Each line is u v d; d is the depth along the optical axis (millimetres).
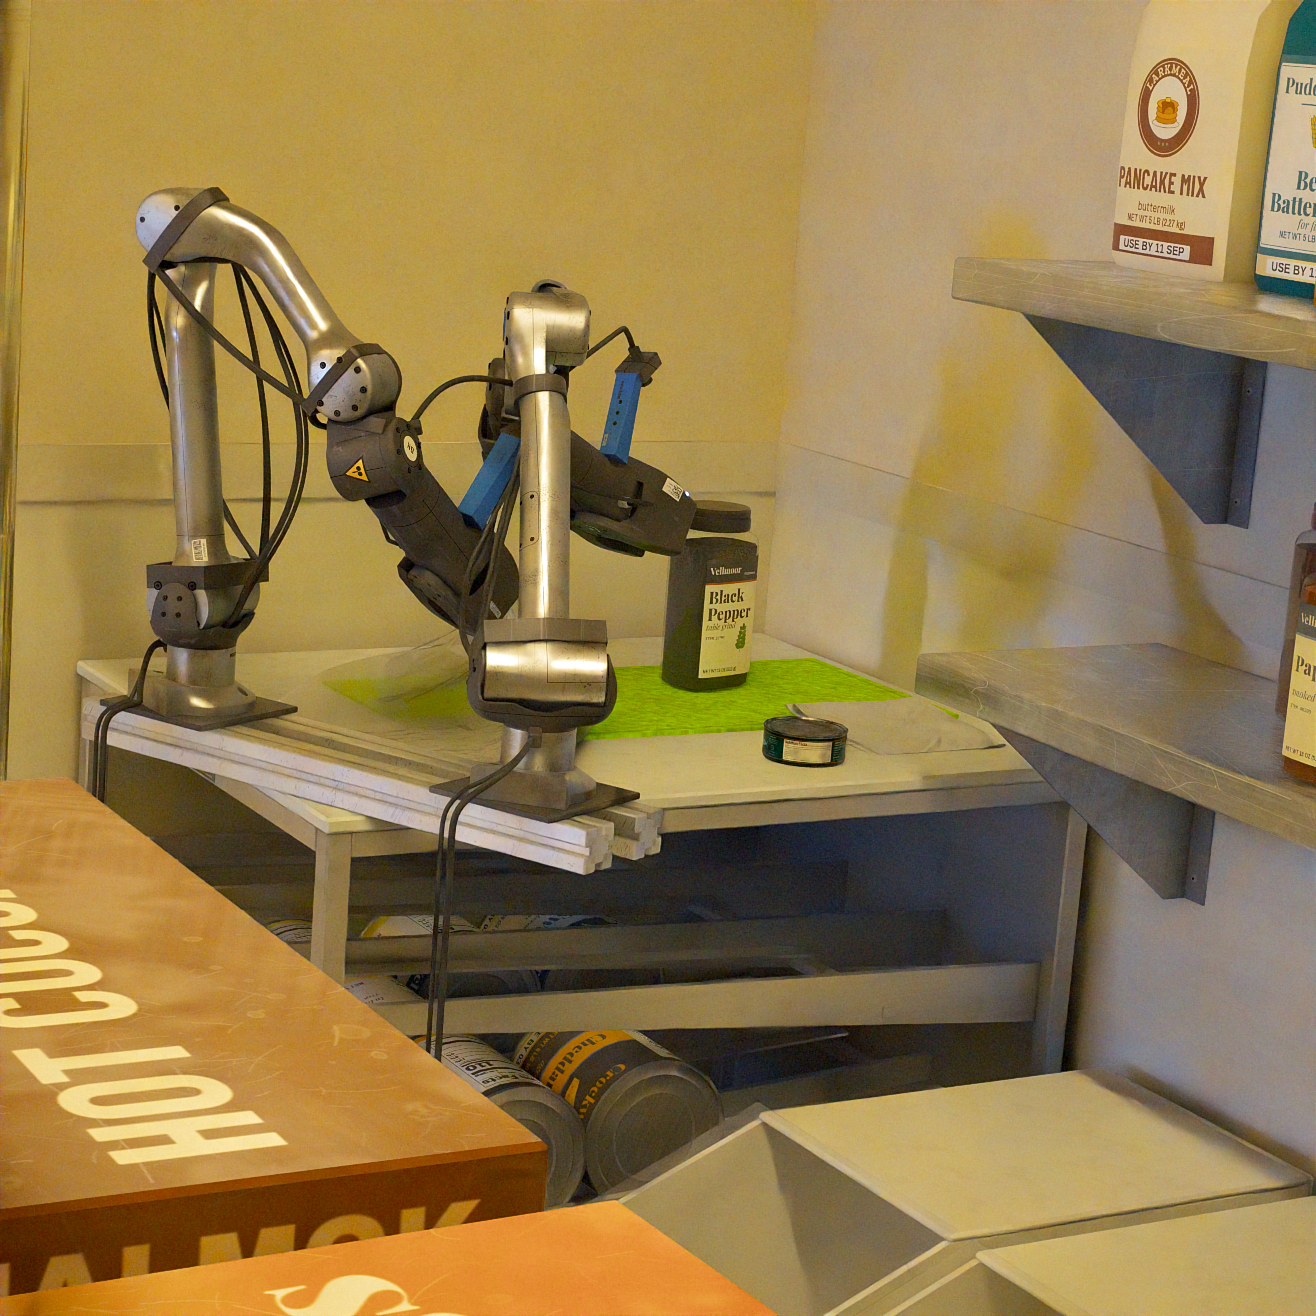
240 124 3278
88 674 3257
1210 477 2978
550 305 2804
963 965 3182
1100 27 3145
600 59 3474
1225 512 2997
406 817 2722
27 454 3232
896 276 3479
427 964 3070
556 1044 3111
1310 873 2921
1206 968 3058
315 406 2800
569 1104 2983
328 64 3313
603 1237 382
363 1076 433
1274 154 2704
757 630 3747
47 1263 380
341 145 3341
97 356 3255
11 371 672
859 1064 3393
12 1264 378
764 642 3659
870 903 3527
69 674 3316
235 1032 447
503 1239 379
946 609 3419
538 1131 2976
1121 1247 2679
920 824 3434
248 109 3279
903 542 3487
